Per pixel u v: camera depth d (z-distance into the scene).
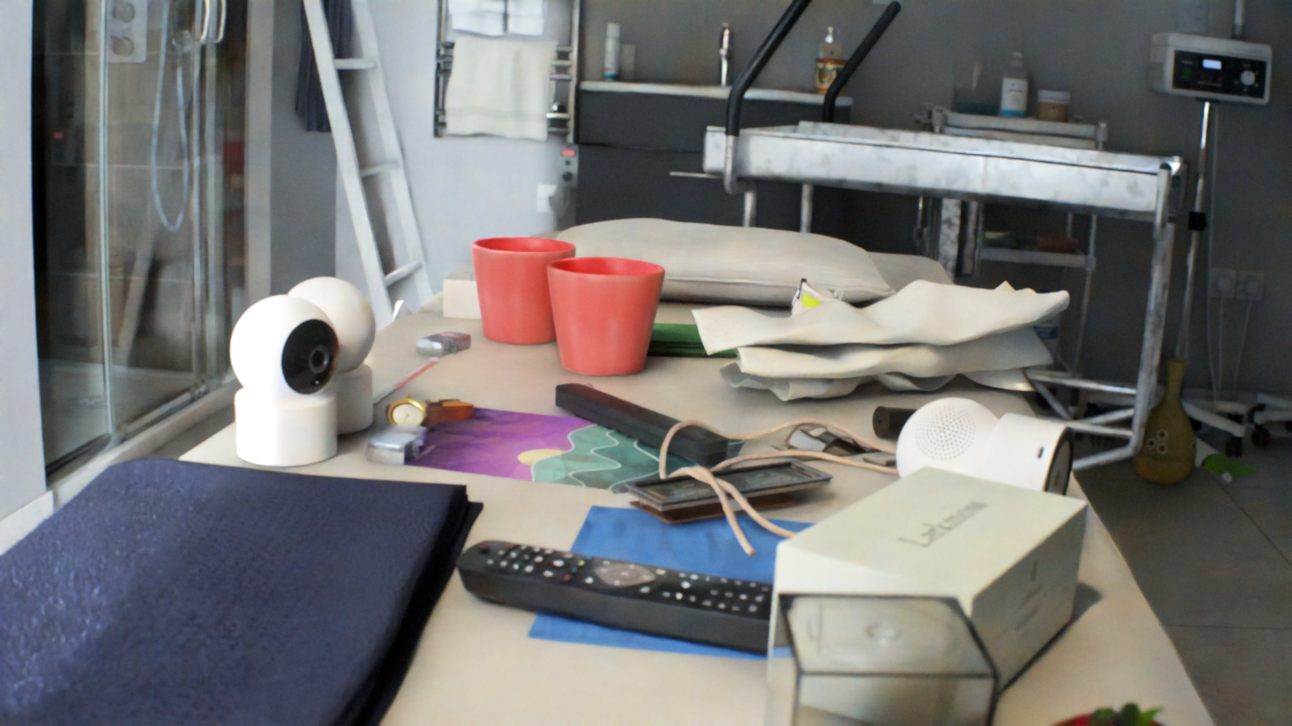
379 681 0.609
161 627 0.612
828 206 3.371
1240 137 3.614
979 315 1.185
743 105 3.341
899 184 2.515
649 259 1.589
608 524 0.846
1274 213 3.648
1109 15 3.590
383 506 0.795
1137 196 2.330
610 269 1.295
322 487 0.822
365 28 3.778
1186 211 3.682
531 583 0.693
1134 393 2.853
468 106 3.764
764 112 3.339
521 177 3.895
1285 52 3.542
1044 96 3.500
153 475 0.819
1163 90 3.275
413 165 3.925
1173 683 0.659
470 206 3.932
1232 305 3.722
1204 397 3.781
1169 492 3.040
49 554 0.681
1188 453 3.044
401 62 3.862
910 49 3.683
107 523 0.736
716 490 0.846
